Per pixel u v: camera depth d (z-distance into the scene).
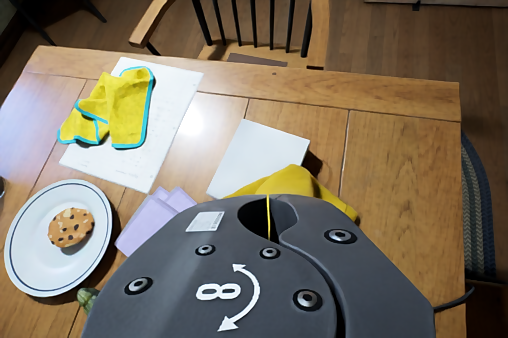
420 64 1.289
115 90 0.452
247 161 0.374
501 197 1.038
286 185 0.322
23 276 0.384
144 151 0.446
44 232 0.413
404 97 0.417
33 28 1.772
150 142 0.451
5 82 1.629
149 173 0.430
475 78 1.225
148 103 0.475
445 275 0.327
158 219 0.391
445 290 0.322
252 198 0.113
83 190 0.421
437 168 0.373
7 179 0.464
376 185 0.376
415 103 0.411
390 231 0.353
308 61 0.544
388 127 0.403
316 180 0.365
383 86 0.429
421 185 0.368
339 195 0.379
